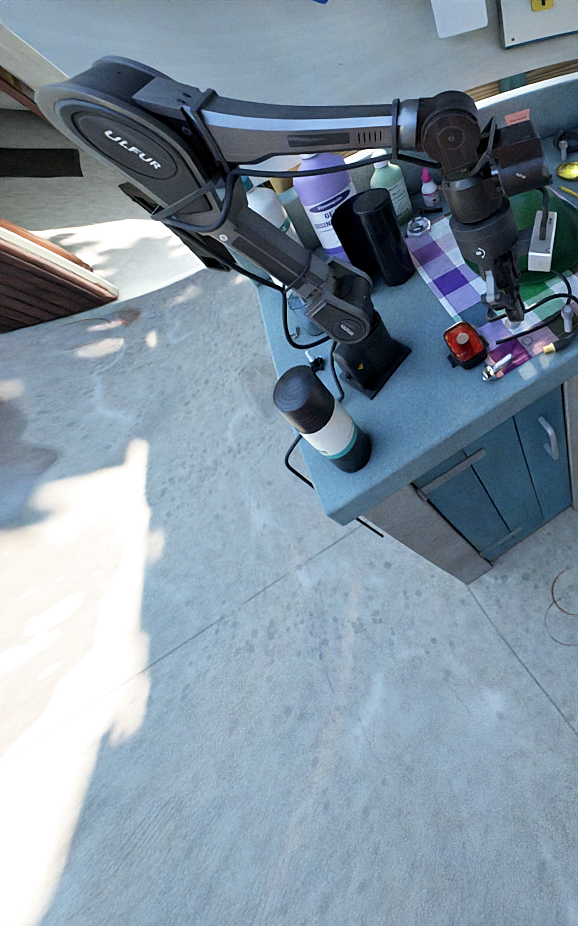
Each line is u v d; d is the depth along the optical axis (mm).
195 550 1276
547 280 743
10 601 1231
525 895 862
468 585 1263
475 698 1078
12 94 2748
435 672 1115
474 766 976
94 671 1117
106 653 1135
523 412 762
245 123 317
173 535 1304
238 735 1016
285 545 1300
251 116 319
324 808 939
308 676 1084
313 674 1087
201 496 1382
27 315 1843
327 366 664
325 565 1273
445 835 907
